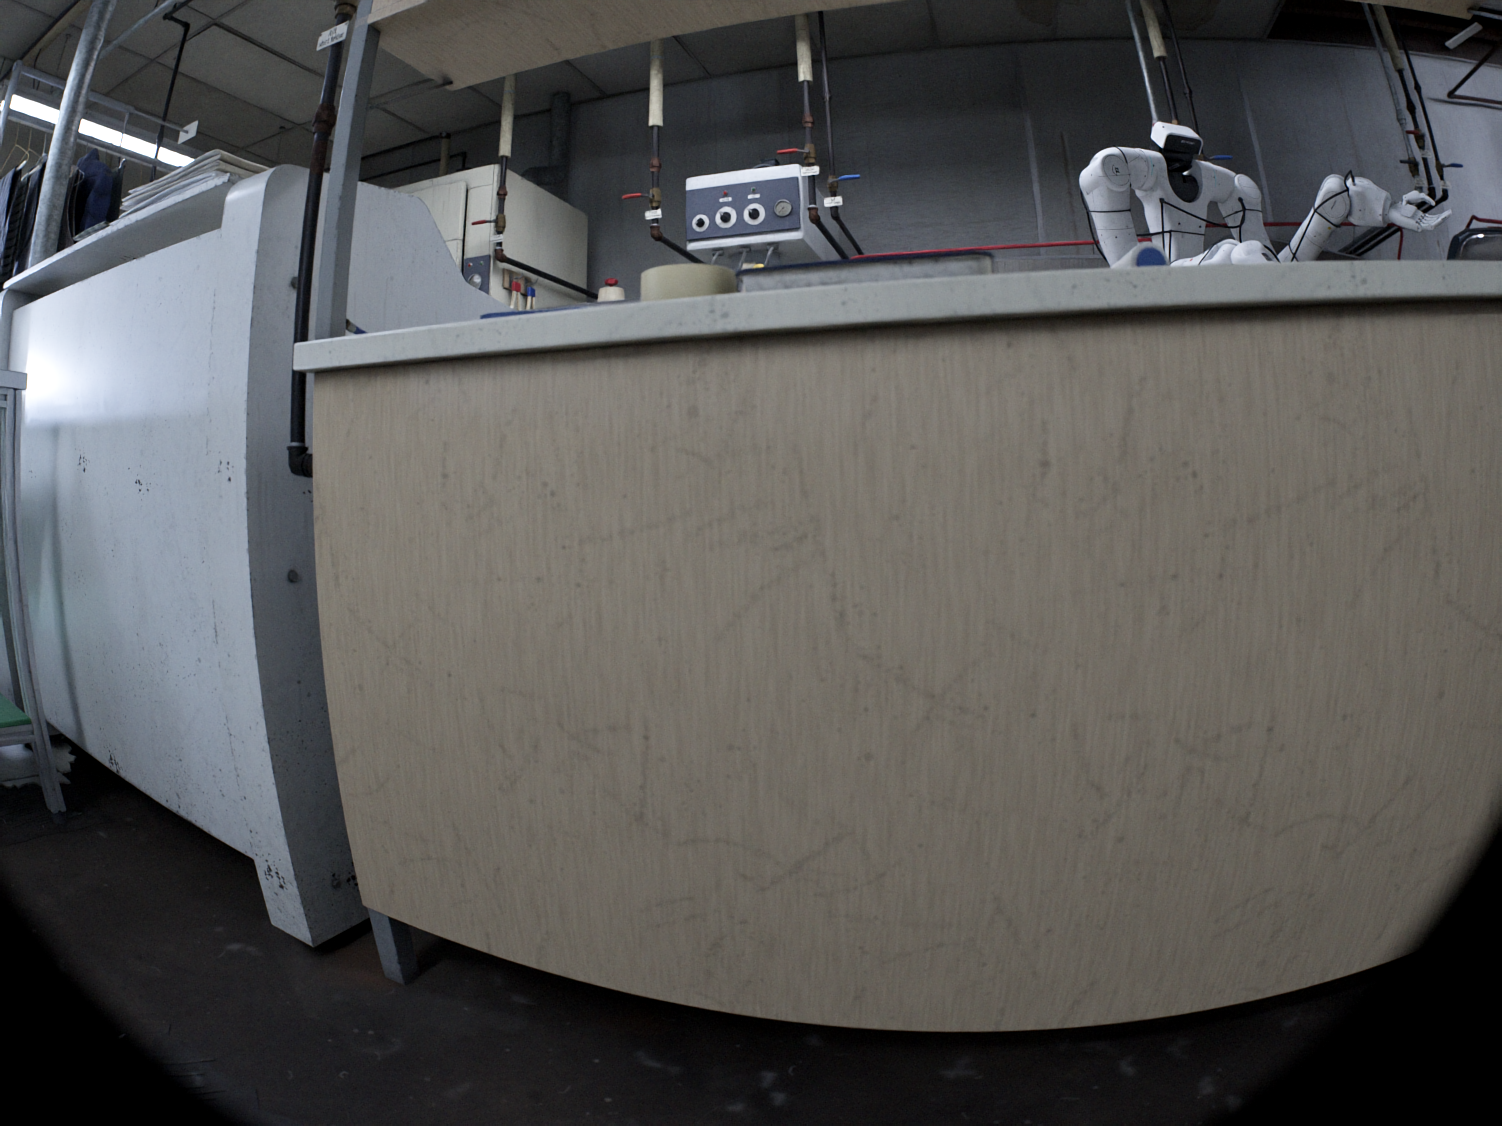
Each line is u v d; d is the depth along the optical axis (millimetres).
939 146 3782
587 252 4329
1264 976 504
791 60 3991
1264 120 3243
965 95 3759
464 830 802
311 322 1047
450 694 819
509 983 886
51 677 1200
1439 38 2831
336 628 881
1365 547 545
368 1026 709
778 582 719
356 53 961
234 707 901
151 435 1062
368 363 869
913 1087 642
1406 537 529
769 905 687
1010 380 671
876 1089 648
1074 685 626
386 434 874
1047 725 629
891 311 687
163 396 1056
